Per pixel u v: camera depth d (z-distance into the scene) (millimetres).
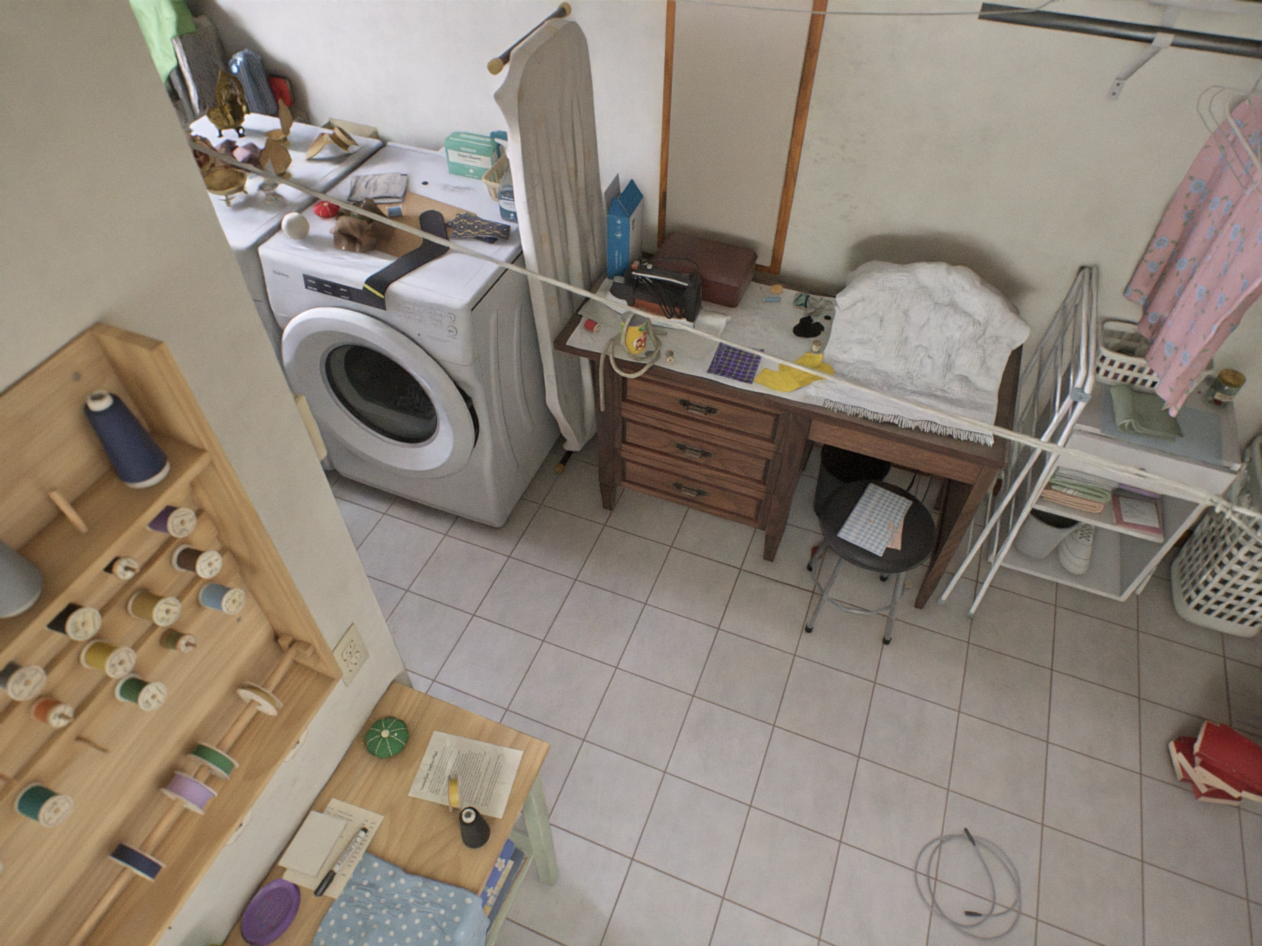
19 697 746
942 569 2476
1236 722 2411
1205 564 2511
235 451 1016
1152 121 1981
